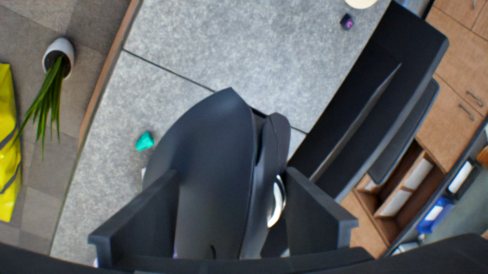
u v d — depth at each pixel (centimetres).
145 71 36.3
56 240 45.6
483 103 131.5
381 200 214.8
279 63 41.2
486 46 137.0
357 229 184.7
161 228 9.1
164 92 38.3
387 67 47.7
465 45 150.7
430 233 167.3
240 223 10.1
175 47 36.0
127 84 36.3
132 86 36.7
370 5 41.1
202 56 37.5
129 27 34.4
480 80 136.4
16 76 134.3
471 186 152.4
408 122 97.0
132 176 43.1
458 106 146.7
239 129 11.4
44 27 129.0
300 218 9.1
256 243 10.3
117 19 138.7
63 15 129.7
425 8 192.1
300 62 42.1
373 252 166.4
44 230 187.0
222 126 11.7
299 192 9.4
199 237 12.3
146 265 5.2
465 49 150.2
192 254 12.7
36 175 164.1
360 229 182.6
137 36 34.0
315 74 43.9
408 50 45.6
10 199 133.9
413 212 185.2
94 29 137.4
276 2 36.9
